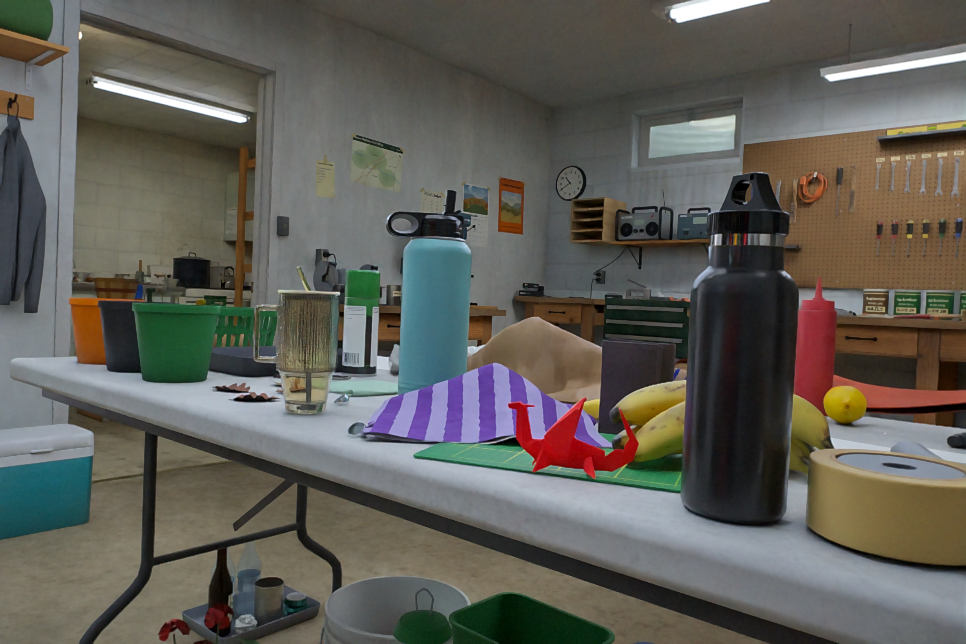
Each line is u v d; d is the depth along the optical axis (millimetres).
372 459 664
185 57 4601
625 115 5230
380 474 654
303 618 1917
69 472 2576
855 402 953
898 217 4053
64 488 2567
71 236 3037
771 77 4545
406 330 929
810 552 438
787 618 419
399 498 639
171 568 2246
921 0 3491
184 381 1099
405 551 2492
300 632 1859
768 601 425
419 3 3791
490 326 4349
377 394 1056
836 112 4291
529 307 5347
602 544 500
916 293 3882
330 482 765
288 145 3836
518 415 616
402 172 4472
